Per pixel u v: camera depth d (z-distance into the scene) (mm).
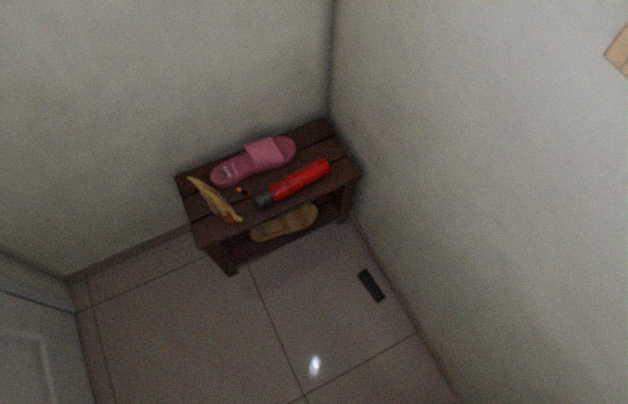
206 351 1215
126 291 1314
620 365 444
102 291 1310
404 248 1061
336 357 1209
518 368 714
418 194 842
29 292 1037
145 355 1203
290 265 1368
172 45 743
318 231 1436
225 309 1287
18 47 582
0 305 885
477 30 481
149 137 926
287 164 1102
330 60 1006
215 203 925
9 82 622
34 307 1037
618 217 385
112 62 705
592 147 387
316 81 1057
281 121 1135
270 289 1323
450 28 528
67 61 654
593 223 423
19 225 940
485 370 866
